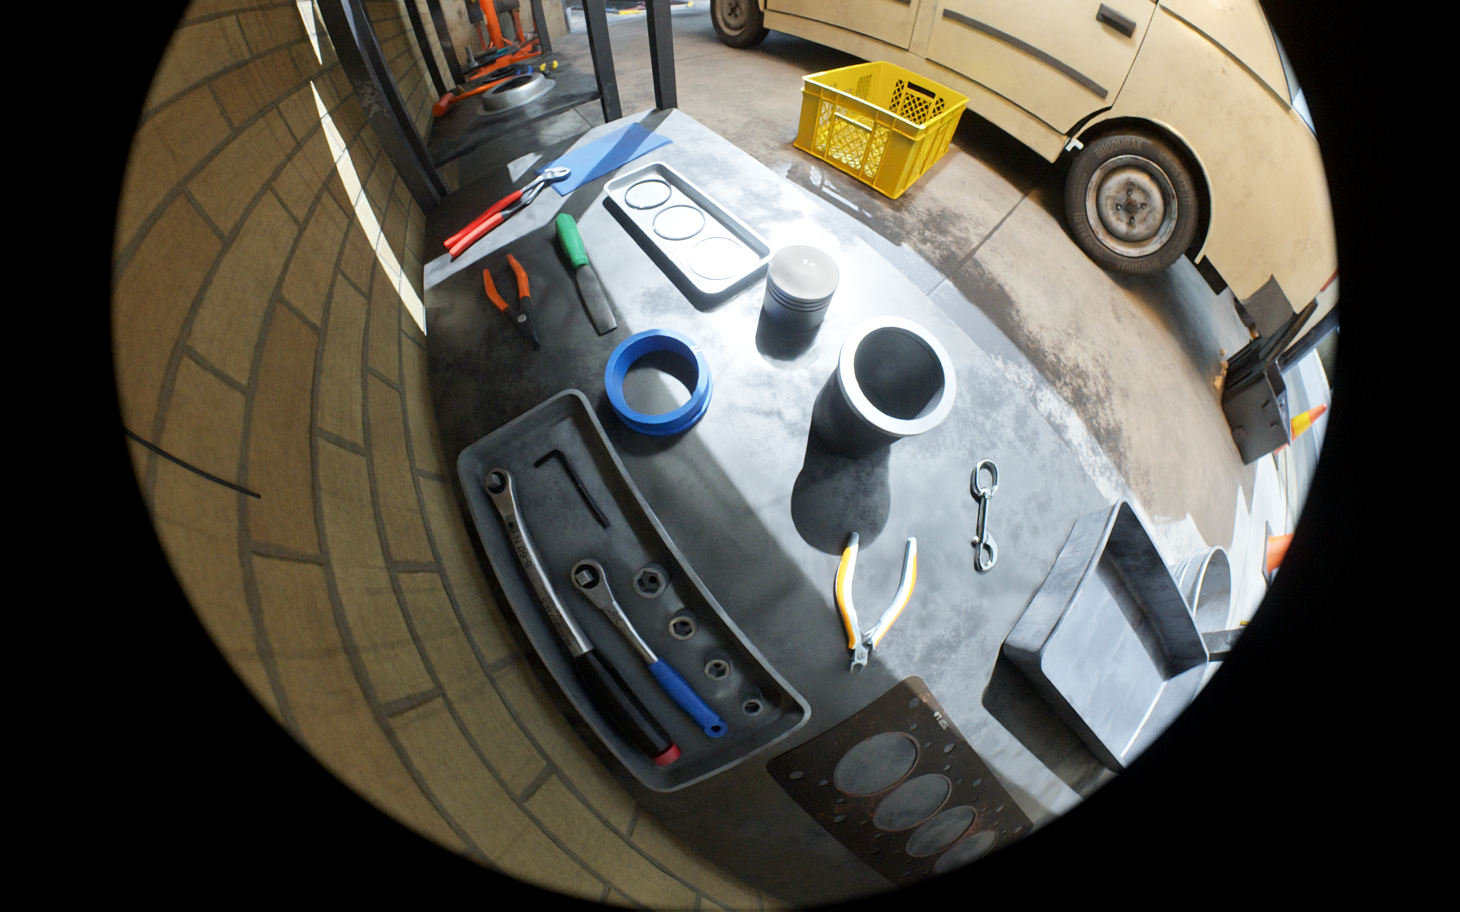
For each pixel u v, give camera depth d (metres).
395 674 0.075
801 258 0.364
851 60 1.912
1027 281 0.771
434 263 0.446
